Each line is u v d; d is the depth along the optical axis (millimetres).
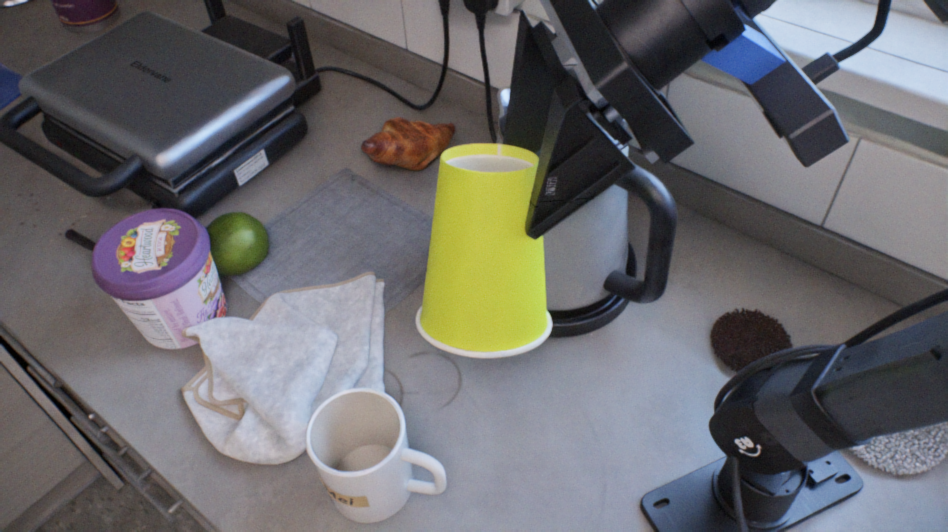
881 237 759
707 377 737
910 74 628
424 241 877
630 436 697
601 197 673
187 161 845
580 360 757
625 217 729
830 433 491
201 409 726
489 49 956
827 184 761
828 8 704
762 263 835
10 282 861
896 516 636
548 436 701
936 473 661
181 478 687
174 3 1288
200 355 780
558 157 397
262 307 813
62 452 1483
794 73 395
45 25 1255
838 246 792
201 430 720
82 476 1645
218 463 695
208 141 858
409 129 931
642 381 737
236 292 837
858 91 643
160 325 749
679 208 899
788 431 516
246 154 923
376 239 882
